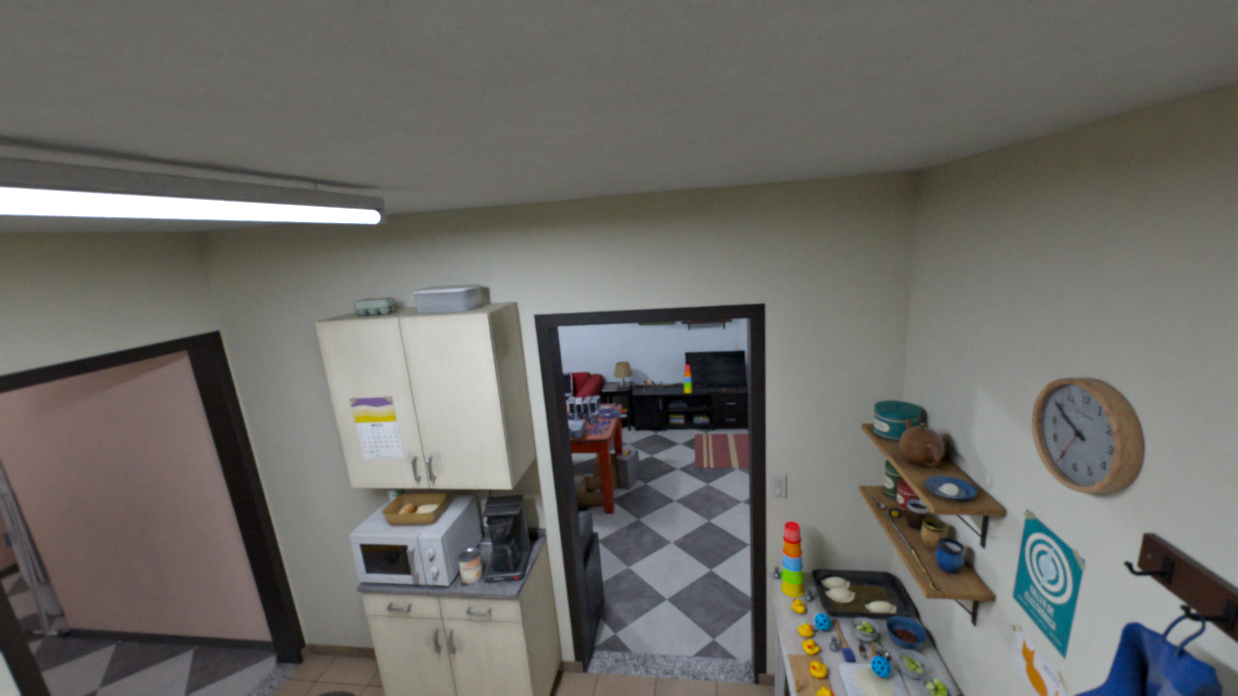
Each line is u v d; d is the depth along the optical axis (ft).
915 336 6.442
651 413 19.423
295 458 8.693
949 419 5.627
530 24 1.268
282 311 7.999
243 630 9.944
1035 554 4.224
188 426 8.859
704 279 6.904
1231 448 2.622
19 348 5.796
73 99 1.570
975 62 1.867
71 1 1.009
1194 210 2.771
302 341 8.084
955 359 5.445
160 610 10.147
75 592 10.383
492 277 7.344
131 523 9.655
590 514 10.075
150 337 7.178
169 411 8.836
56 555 10.186
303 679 9.225
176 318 7.544
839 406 7.075
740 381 19.126
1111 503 3.413
